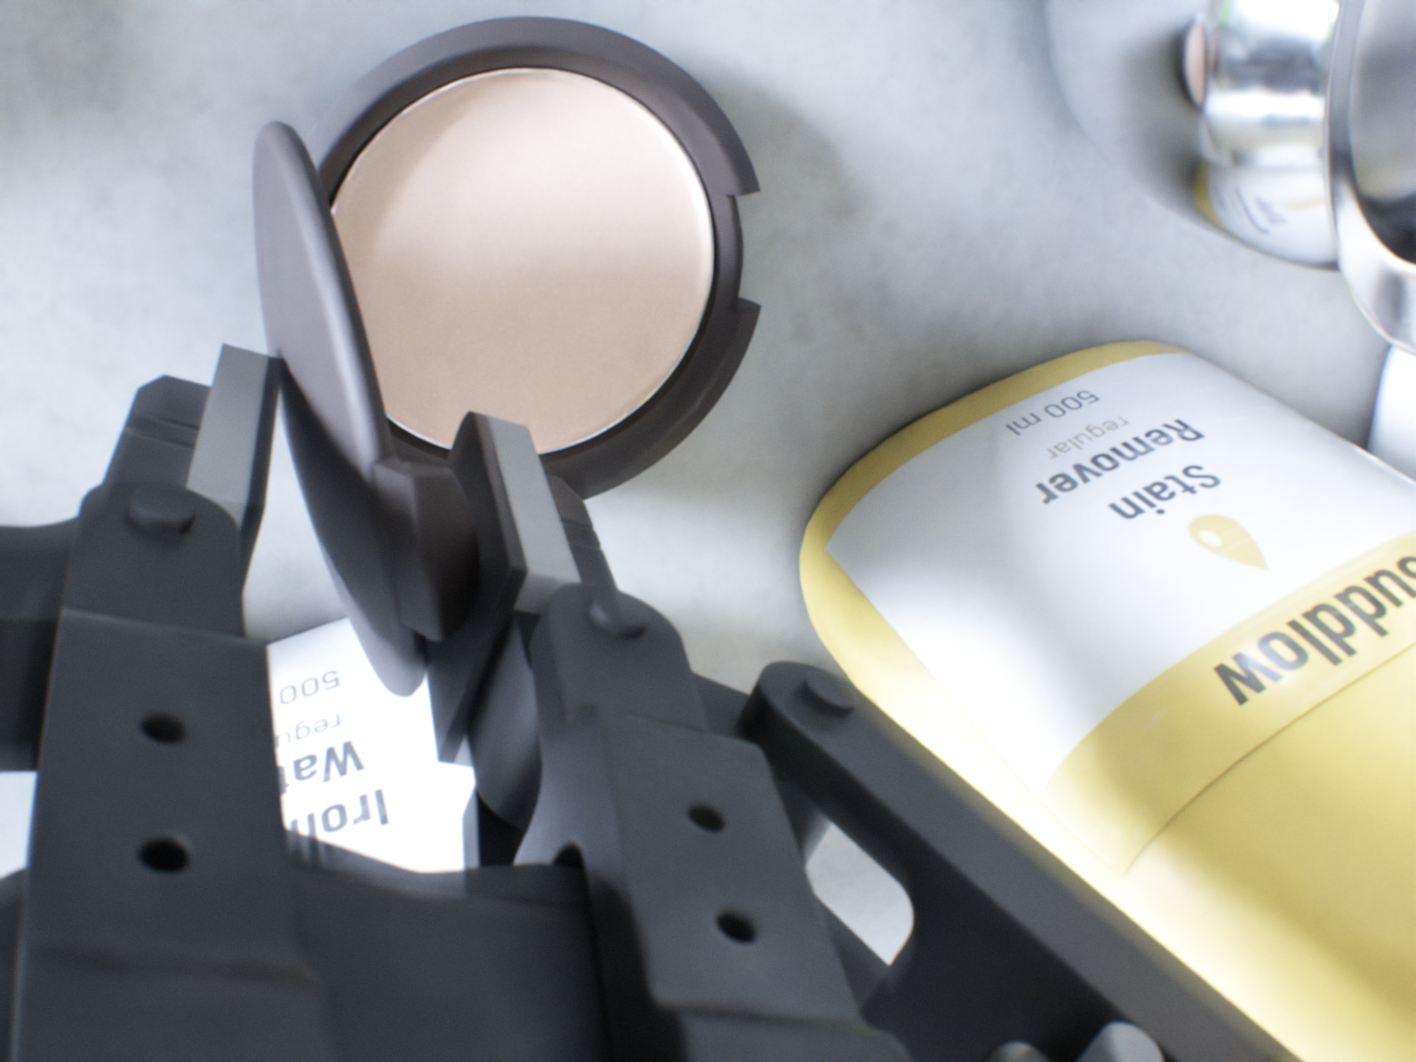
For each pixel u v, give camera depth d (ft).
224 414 0.341
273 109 0.516
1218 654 0.501
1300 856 0.435
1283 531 0.550
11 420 0.534
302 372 0.372
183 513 0.269
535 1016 0.193
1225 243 0.756
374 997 0.182
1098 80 0.550
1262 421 0.637
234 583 0.262
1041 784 0.513
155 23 0.478
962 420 0.701
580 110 0.545
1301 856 0.435
